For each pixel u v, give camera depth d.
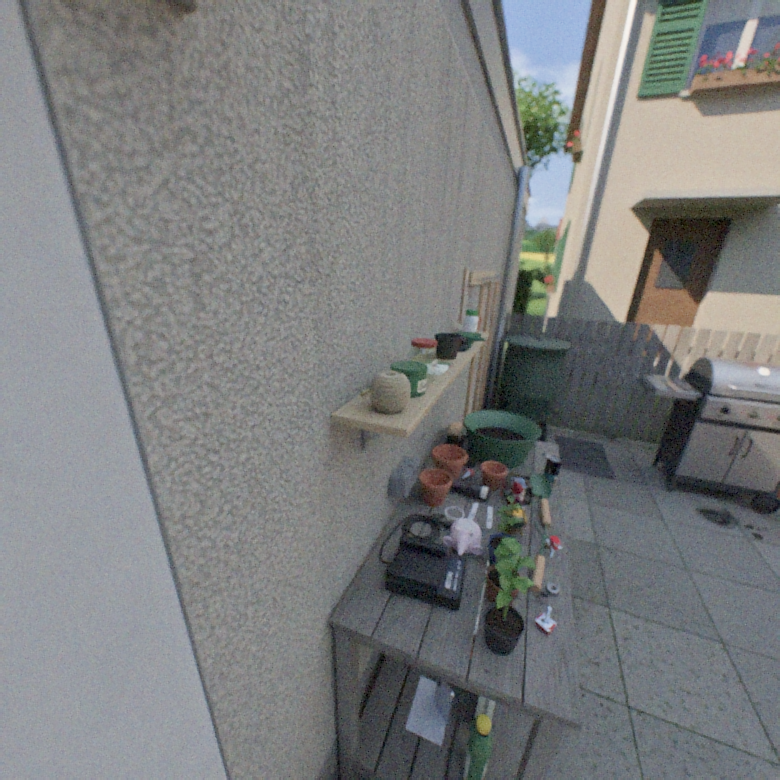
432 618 0.889
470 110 1.325
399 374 0.728
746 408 2.519
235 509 0.512
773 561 2.264
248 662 0.607
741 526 2.572
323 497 0.759
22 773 0.315
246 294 0.462
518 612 0.831
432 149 1.017
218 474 0.470
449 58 1.019
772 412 2.472
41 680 0.316
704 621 1.853
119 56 0.291
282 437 0.587
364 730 1.190
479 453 1.578
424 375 0.819
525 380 3.264
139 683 0.412
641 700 1.499
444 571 0.966
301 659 0.794
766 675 1.612
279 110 0.460
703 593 2.017
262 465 0.551
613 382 3.636
